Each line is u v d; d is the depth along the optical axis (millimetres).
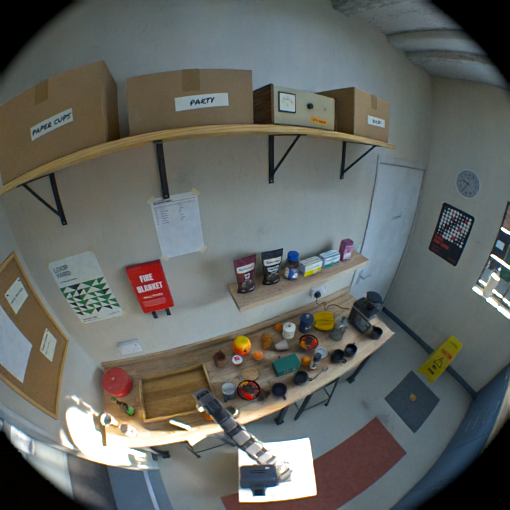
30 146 281
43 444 622
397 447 949
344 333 1362
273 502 742
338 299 1685
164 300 991
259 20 526
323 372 1108
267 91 545
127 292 924
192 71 400
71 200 622
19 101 186
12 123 205
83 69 261
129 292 929
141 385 990
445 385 1314
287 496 501
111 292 882
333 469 956
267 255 1059
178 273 1000
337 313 1544
